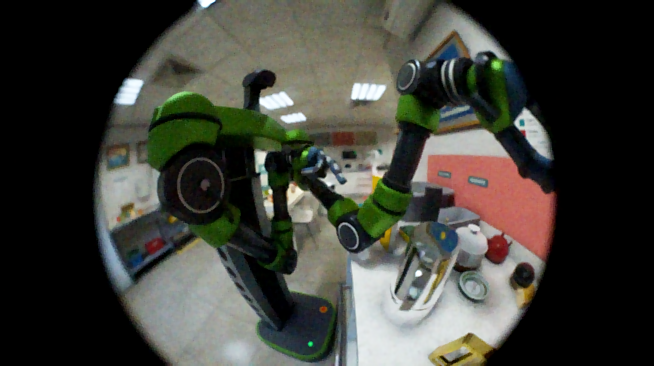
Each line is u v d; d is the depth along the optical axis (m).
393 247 0.359
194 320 0.463
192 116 0.096
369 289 0.245
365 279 0.277
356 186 4.343
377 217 0.232
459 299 0.134
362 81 1.559
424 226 0.163
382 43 0.696
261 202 0.522
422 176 0.797
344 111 2.969
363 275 0.291
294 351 0.384
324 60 1.080
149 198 1.033
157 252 0.906
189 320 0.432
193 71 0.549
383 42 0.677
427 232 0.150
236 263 0.367
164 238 1.273
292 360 0.418
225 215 0.181
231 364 0.254
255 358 0.373
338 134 4.472
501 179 0.194
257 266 0.468
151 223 1.037
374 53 0.885
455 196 0.474
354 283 0.270
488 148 0.238
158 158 0.073
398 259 0.324
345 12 0.365
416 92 0.124
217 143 0.264
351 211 0.345
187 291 0.730
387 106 2.463
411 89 0.123
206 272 1.119
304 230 2.351
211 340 0.372
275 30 0.513
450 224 0.315
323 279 1.239
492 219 0.238
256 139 0.331
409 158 0.177
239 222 0.234
